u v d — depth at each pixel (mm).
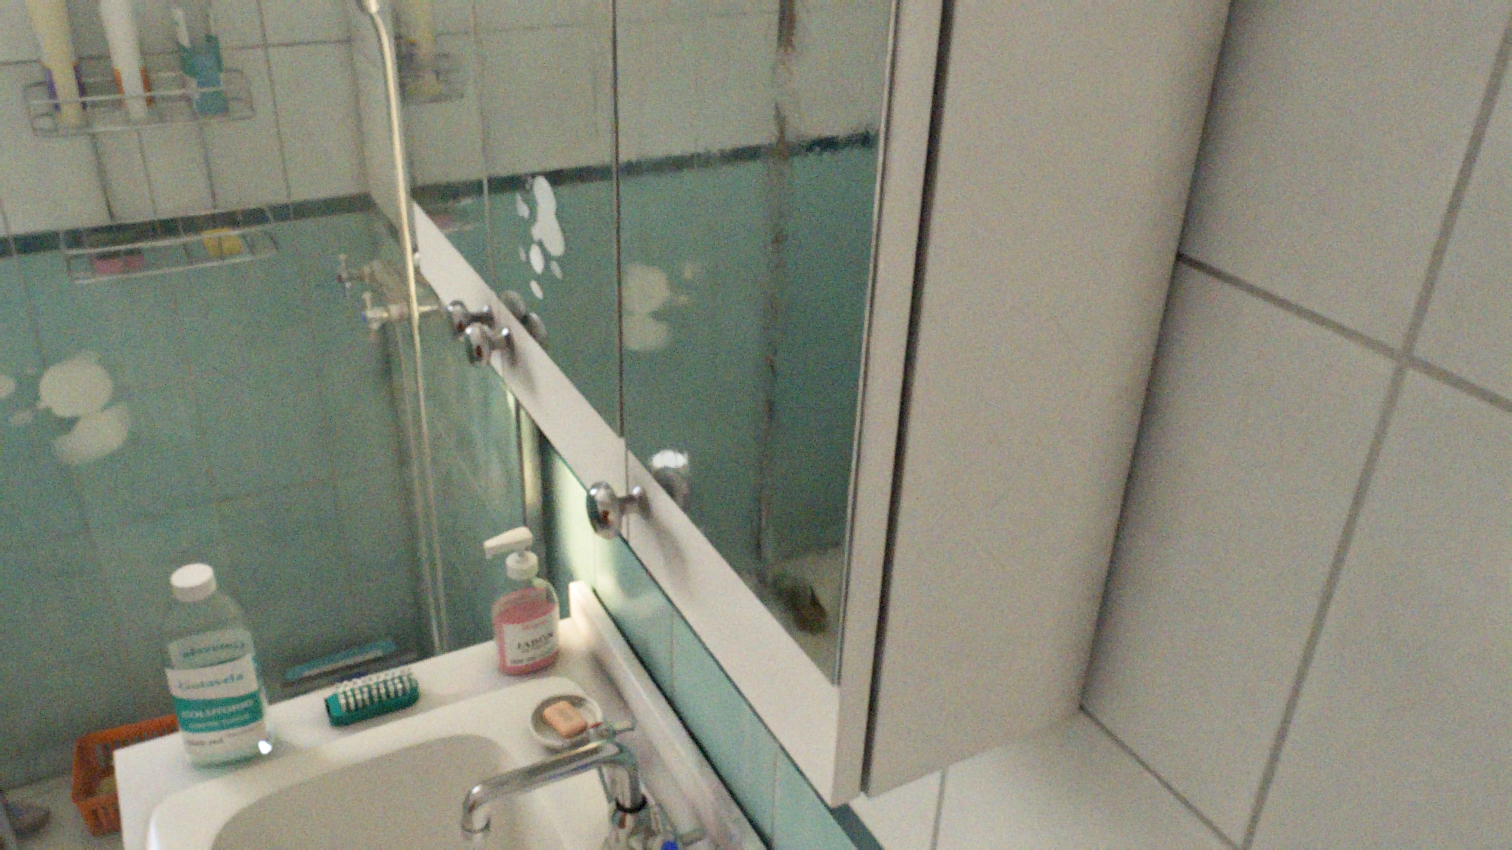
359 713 1236
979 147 433
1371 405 450
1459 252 409
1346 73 432
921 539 511
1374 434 452
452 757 1216
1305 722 508
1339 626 483
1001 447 510
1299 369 475
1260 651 522
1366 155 431
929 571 523
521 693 1260
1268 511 503
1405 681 461
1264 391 492
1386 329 438
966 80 417
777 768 1017
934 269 448
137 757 1187
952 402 484
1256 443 501
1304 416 477
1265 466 499
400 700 1251
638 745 1224
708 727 1140
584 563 1389
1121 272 498
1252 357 494
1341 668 486
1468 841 452
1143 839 616
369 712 1241
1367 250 439
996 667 578
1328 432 469
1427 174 413
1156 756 594
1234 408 507
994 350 482
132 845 1094
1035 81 432
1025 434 514
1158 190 487
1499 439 410
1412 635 455
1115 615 600
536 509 1468
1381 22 417
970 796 753
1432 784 460
